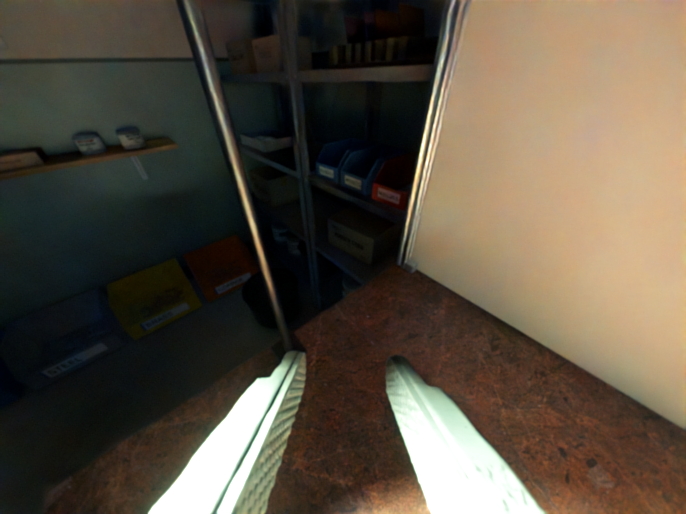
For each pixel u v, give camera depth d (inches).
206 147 60.10
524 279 19.05
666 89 10.59
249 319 61.29
